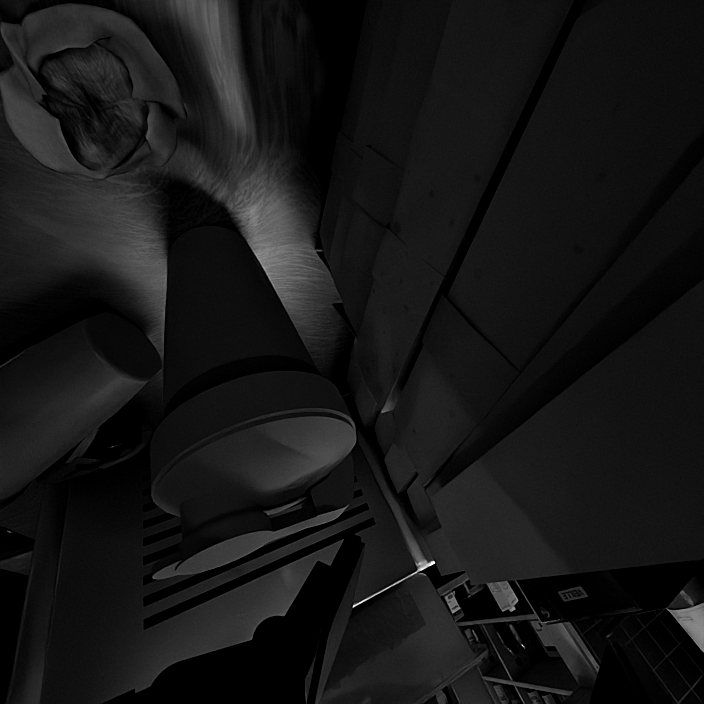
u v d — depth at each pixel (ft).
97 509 1.034
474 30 0.268
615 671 0.288
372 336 0.530
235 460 0.372
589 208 0.216
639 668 0.278
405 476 1.070
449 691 8.121
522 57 0.242
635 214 0.195
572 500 0.252
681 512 0.189
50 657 0.803
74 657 0.808
